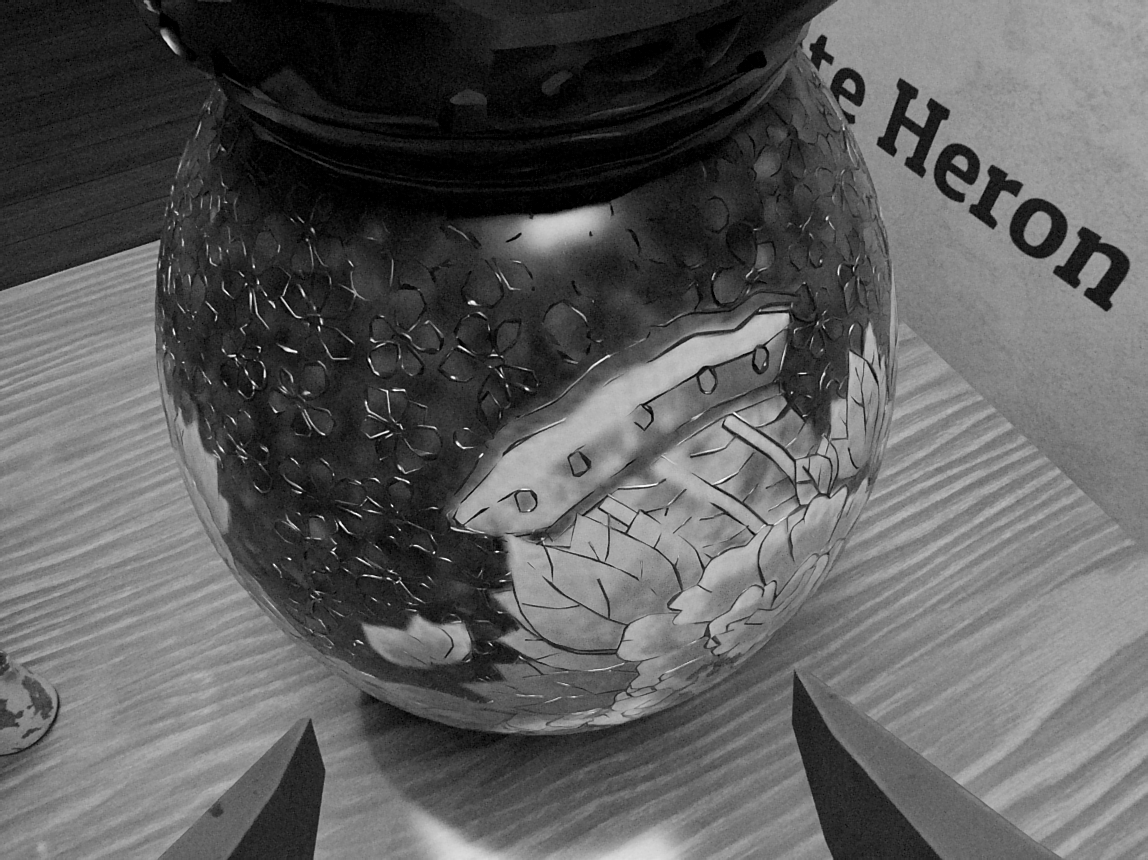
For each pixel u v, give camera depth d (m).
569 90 0.116
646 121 0.126
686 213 0.147
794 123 0.163
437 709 0.209
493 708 0.200
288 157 0.151
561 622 0.173
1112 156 0.683
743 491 0.167
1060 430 0.852
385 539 0.163
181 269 0.172
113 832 0.304
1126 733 0.323
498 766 0.317
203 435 0.178
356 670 0.202
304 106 0.117
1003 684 0.334
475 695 0.194
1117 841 0.301
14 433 0.409
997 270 0.831
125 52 2.289
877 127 0.881
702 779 0.314
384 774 0.315
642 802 0.309
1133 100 0.650
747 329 0.155
